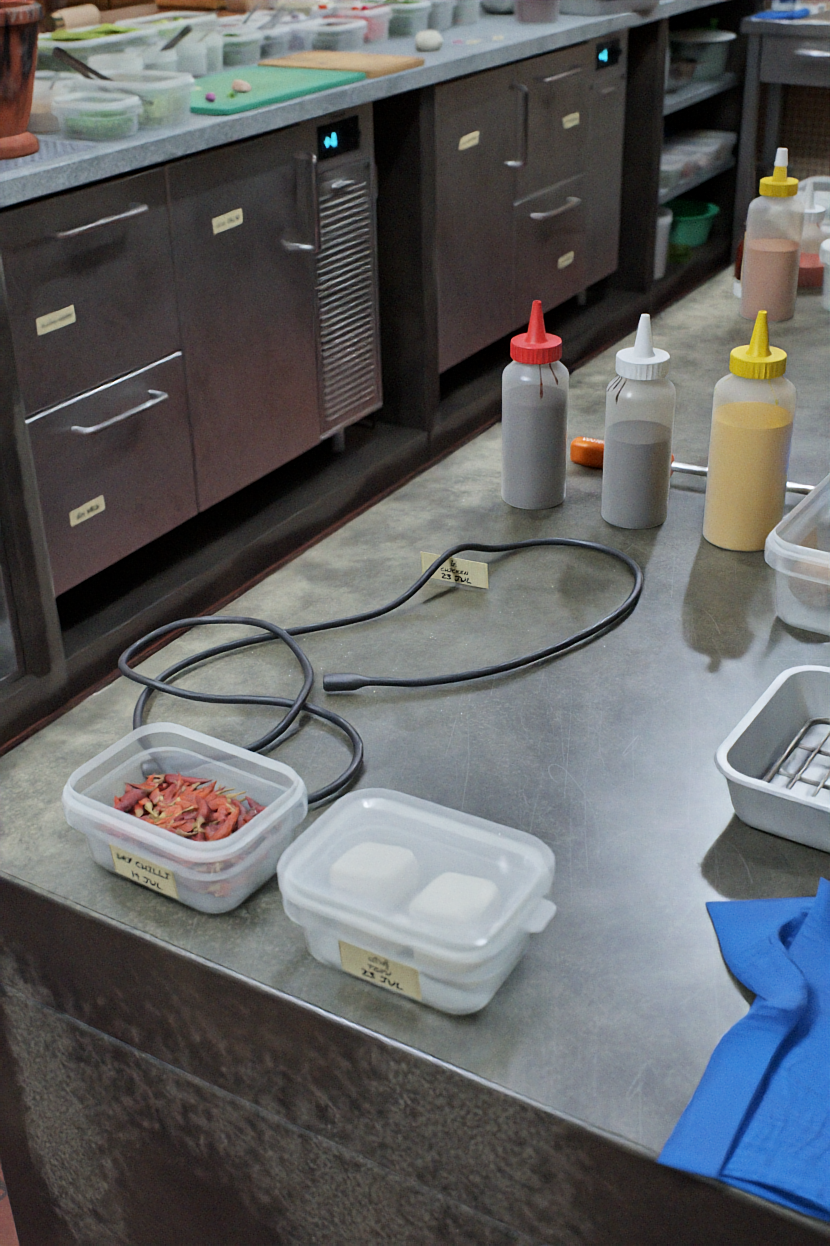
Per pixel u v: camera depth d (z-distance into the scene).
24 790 0.973
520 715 1.041
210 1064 0.861
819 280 1.958
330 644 1.137
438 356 3.399
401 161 3.168
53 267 2.320
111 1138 0.961
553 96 3.646
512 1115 0.736
